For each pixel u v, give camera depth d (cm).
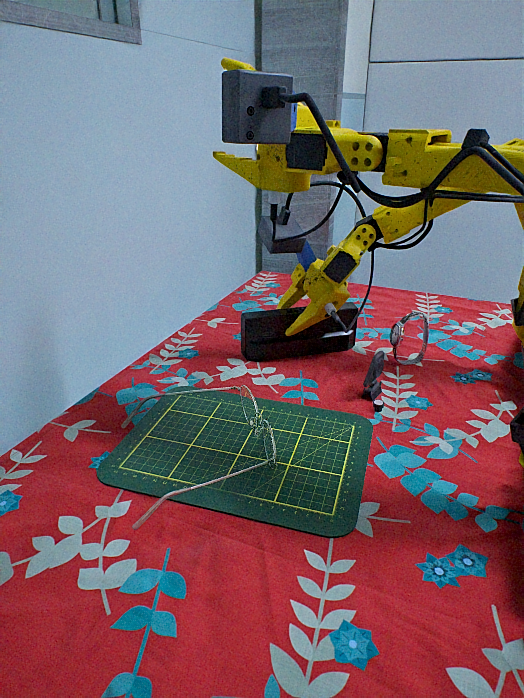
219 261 99.5
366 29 114.1
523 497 42.3
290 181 39.8
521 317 53.7
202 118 83.8
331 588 34.4
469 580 34.9
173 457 46.7
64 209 57.7
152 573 35.5
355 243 54.4
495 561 36.4
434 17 112.4
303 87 97.7
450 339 70.5
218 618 32.4
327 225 107.8
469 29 111.0
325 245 109.9
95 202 62.4
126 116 65.3
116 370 72.6
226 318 77.3
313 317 59.7
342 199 119.8
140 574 35.4
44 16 50.5
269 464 45.6
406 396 56.8
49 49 51.9
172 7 70.8
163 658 30.0
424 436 50.0
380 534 38.7
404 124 123.8
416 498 42.2
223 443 48.6
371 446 48.6
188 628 31.8
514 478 44.4
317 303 58.5
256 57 99.9
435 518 40.2
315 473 44.7
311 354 66.1
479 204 125.3
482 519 40.1
